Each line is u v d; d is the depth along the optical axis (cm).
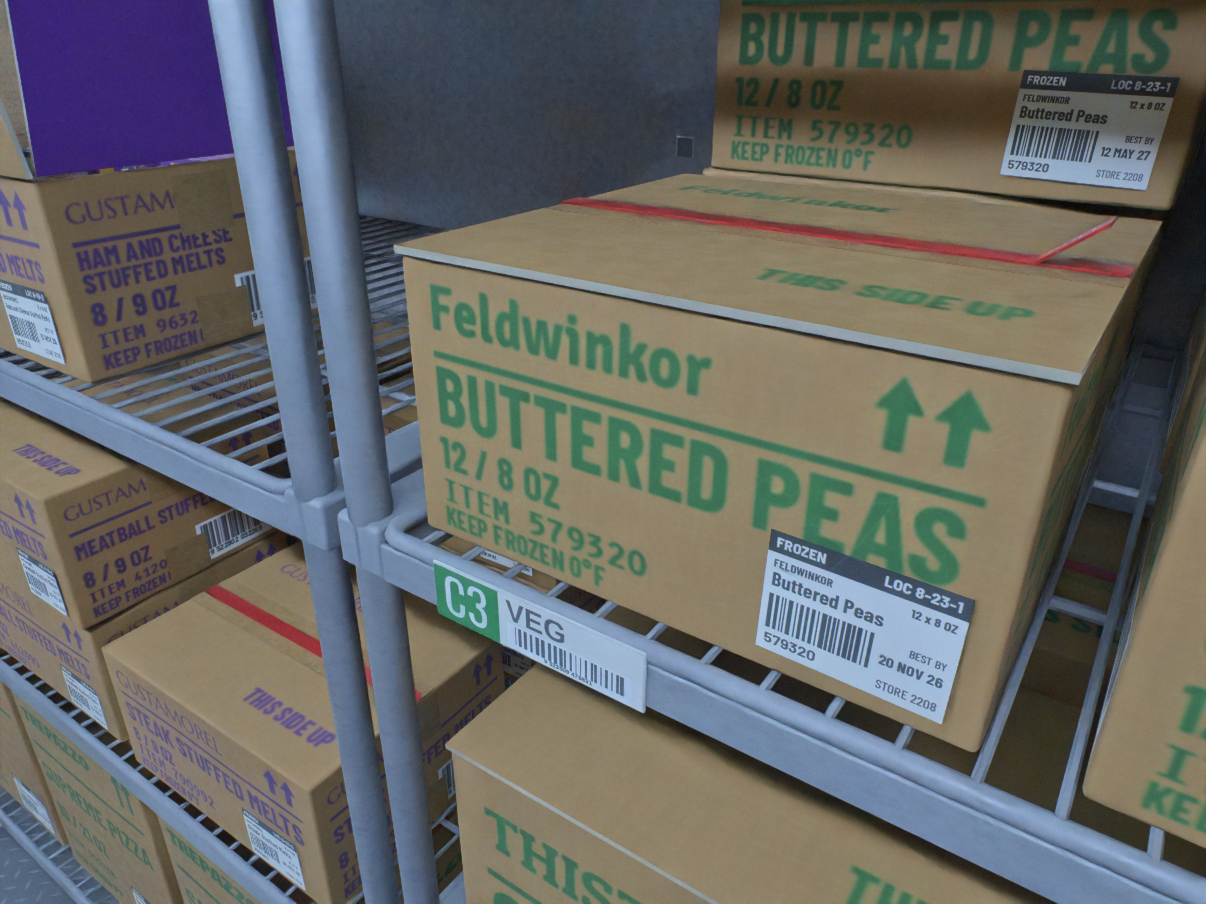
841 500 31.1
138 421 59.2
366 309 42.8
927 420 28.2
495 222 44.5
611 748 52.8
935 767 31.4
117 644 85.1
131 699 85.1
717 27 88.2
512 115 106.9
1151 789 28.4
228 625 87.8
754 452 32.4
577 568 40.7
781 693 57.2
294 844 74.4
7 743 131.9
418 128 116.7
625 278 34.4
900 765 31.9
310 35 36.7
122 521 87.2
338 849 73.6
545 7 98.8
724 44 57.9
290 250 43.9
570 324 35.5
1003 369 26.1
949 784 30.9
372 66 117.5
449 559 43.9
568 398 37.0
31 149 57.9
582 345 35.5
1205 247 71.3
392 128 119.5
